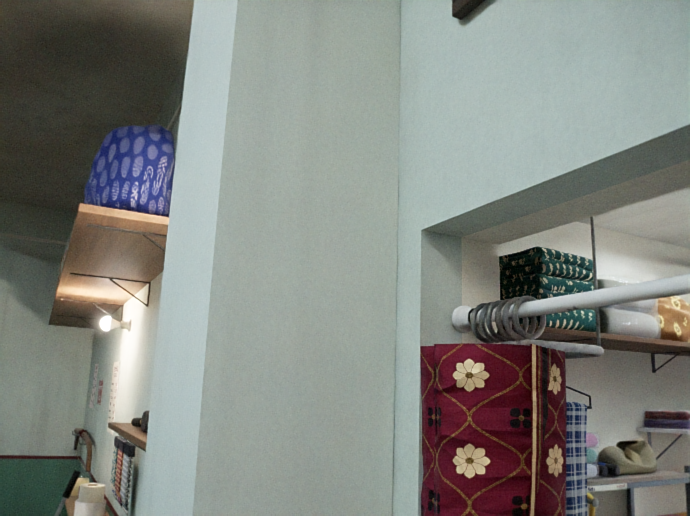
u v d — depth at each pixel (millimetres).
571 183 536
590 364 2846
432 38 736
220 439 599
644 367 3030
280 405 635
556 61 538
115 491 2372
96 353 4220
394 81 790
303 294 671
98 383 3824
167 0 2088
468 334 707
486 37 637
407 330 699
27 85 2711
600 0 499
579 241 2967
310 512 628
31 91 2767
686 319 2775
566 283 2397
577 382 2783
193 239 730
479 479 582
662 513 2904
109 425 1863
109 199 1608
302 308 668
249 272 646
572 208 605
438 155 690
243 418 614
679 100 421
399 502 664
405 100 775
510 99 589
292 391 644
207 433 594
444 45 710
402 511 657
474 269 729
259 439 617
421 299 684
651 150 458
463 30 678
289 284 666
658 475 2446
